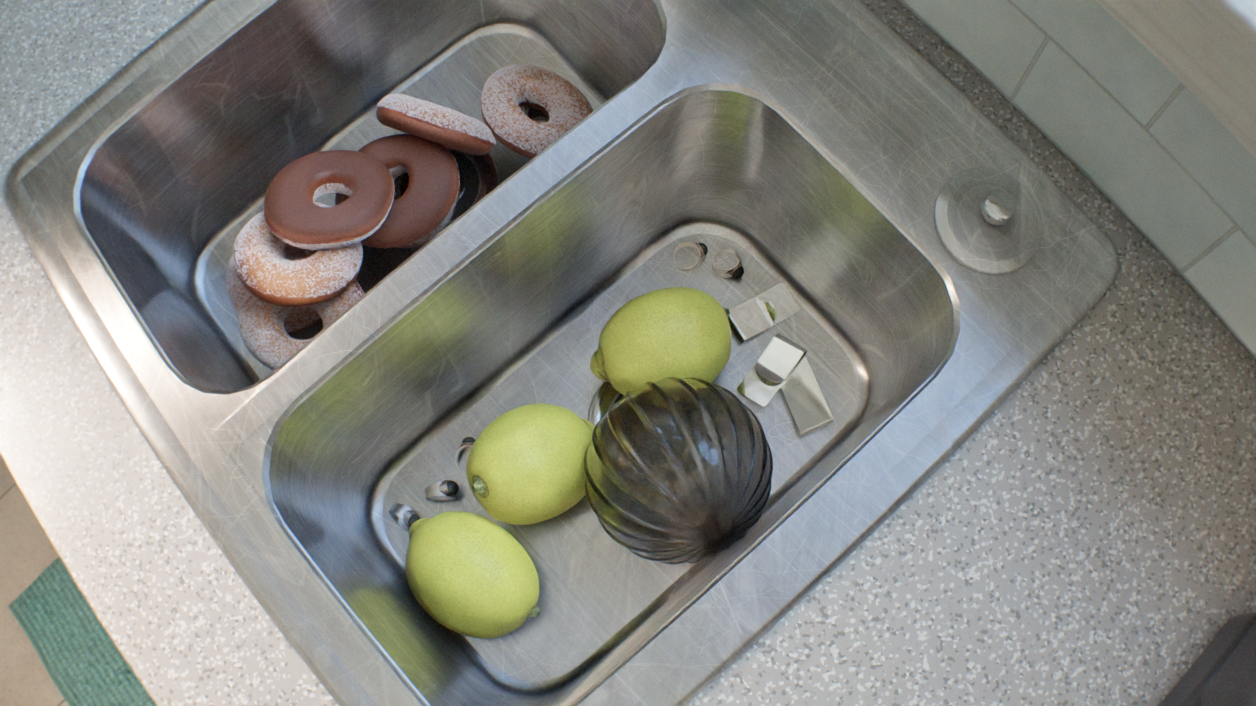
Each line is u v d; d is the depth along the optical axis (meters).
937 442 0.563
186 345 0.642
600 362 0.708
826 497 0.556
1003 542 0.551
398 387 0.649
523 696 0.670
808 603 0.542
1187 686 0.499
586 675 0.643
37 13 0.652
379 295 0.587
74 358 0.577
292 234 0.677
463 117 0.735
